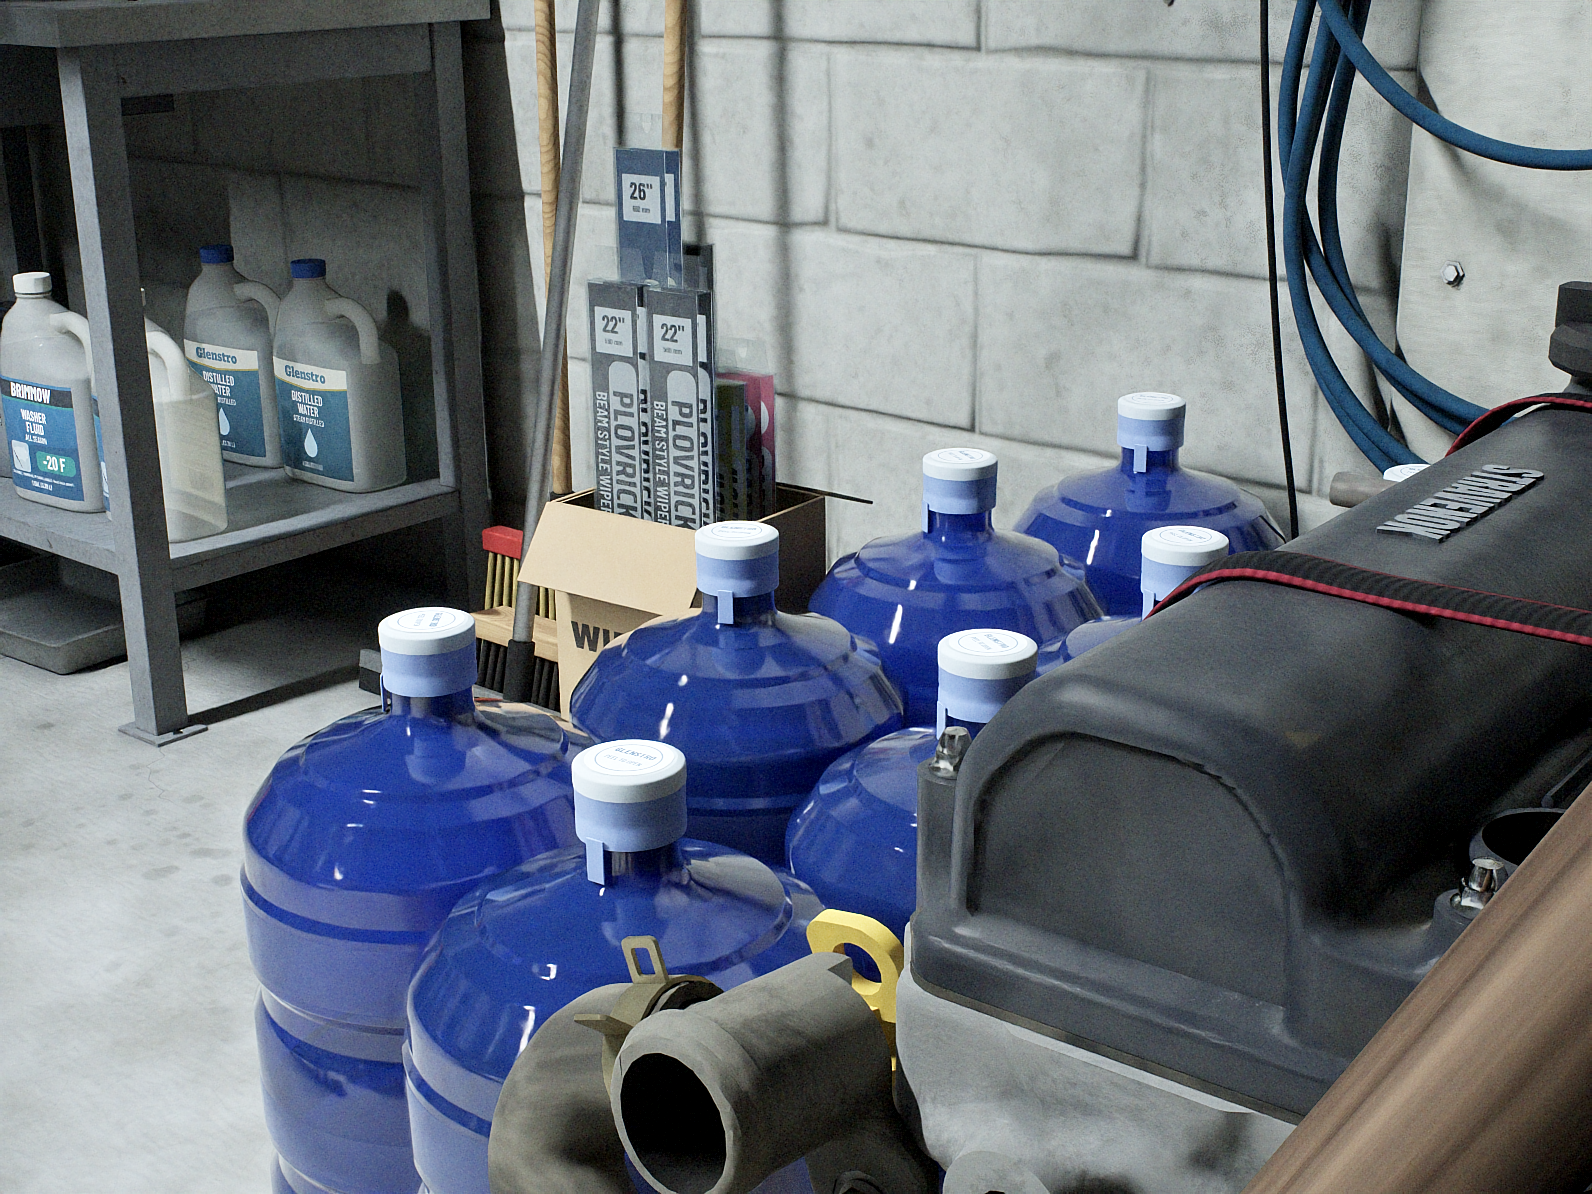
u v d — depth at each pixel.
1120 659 0.499
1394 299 1.965
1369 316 1.983
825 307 2.412
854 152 2.330
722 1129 0.541
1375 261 1.966
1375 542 0.586
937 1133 0.528
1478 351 1.874
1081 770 0.492
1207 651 0.503
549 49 2.450
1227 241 2.060
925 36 2.231
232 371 2.877
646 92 2.511
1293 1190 0.389
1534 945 0.361
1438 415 1.860
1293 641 0.509
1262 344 2.063
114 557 2.547
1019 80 2.168
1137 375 2.165
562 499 1.952
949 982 0.520
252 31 2.373
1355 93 1.938
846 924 0.576
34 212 3.385
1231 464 2.119
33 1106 1.744
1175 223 2.093
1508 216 1.826
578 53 2.349
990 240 2.241
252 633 2.861
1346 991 0.457
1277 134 1.998
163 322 3.298
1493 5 1.790
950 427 2.343
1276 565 0.555
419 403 2.935
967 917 0.522
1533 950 0.361
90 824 2.275
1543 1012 0.359
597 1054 0.554
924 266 2.306
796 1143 0.516
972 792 0.511
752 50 2.389
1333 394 1.884
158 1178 1.644
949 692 1.338
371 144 2.869
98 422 2.610
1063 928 0.507
